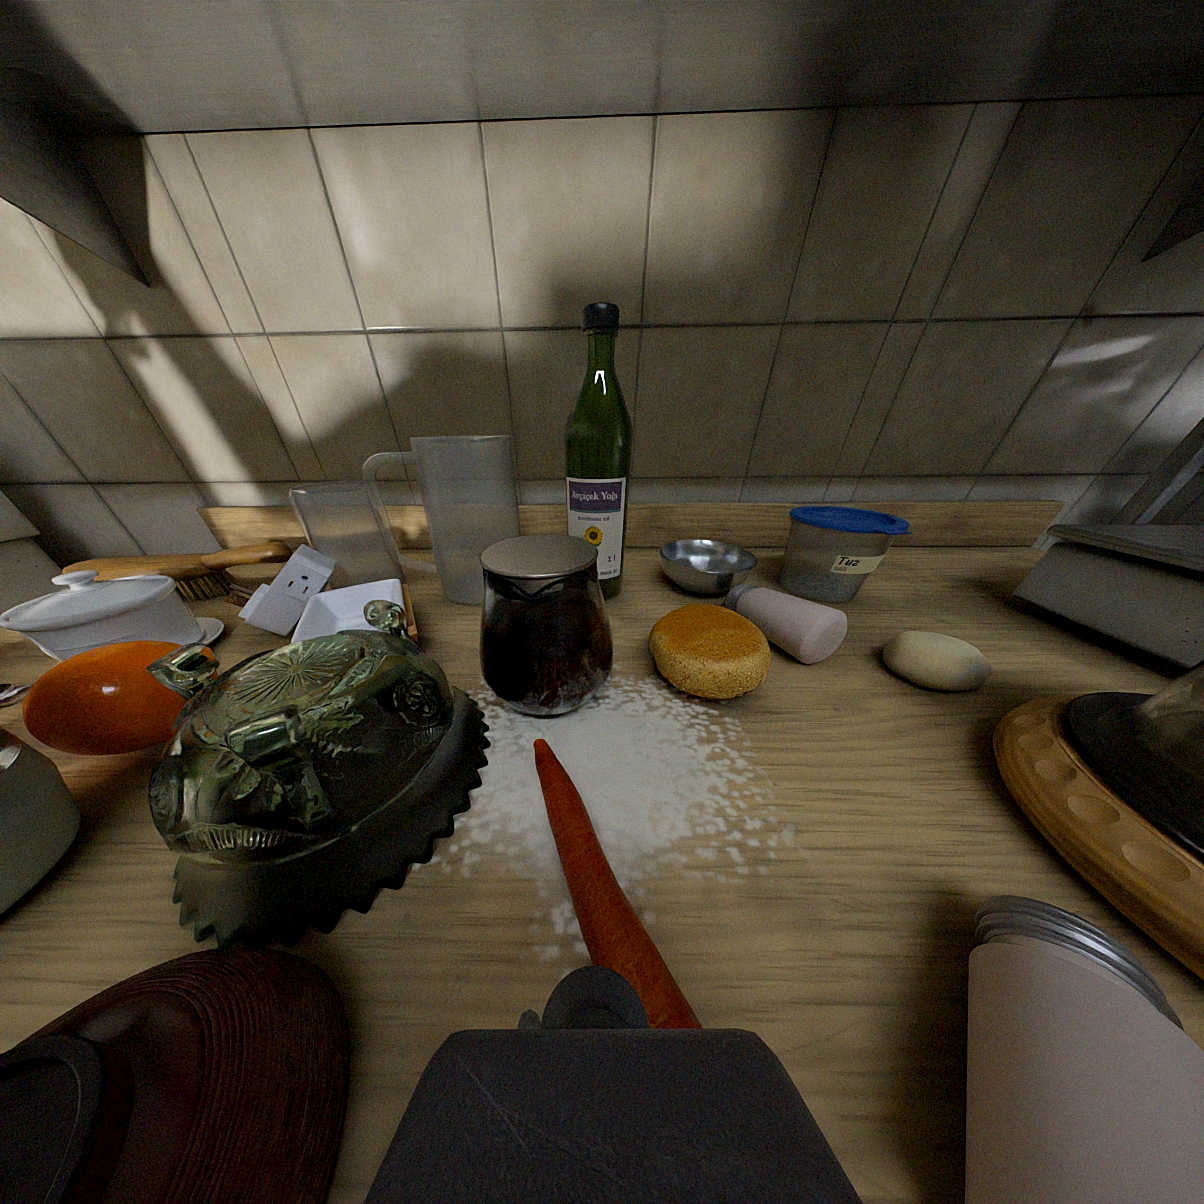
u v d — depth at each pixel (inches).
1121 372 17.65
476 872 6.24
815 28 10.53
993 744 7.97
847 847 6.54
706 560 18.25
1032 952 4.22
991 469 20.41
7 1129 2.77
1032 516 21.04
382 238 15.51
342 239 15.56
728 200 14.63
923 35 10.75
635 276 16.03
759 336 17.17
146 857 6.52
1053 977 3.95
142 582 11.62
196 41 10.66
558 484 21.49
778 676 11.01
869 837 6.69
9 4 9.68
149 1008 3.51
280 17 10.07
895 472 20.64
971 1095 3.66
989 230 14.96
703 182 14.36
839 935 5.41
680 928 5.51
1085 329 16.73
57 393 19.29
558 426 19.65
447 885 6.07
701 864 6.31
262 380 18.72
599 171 14.26
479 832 6.86
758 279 16.00
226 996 3.74
